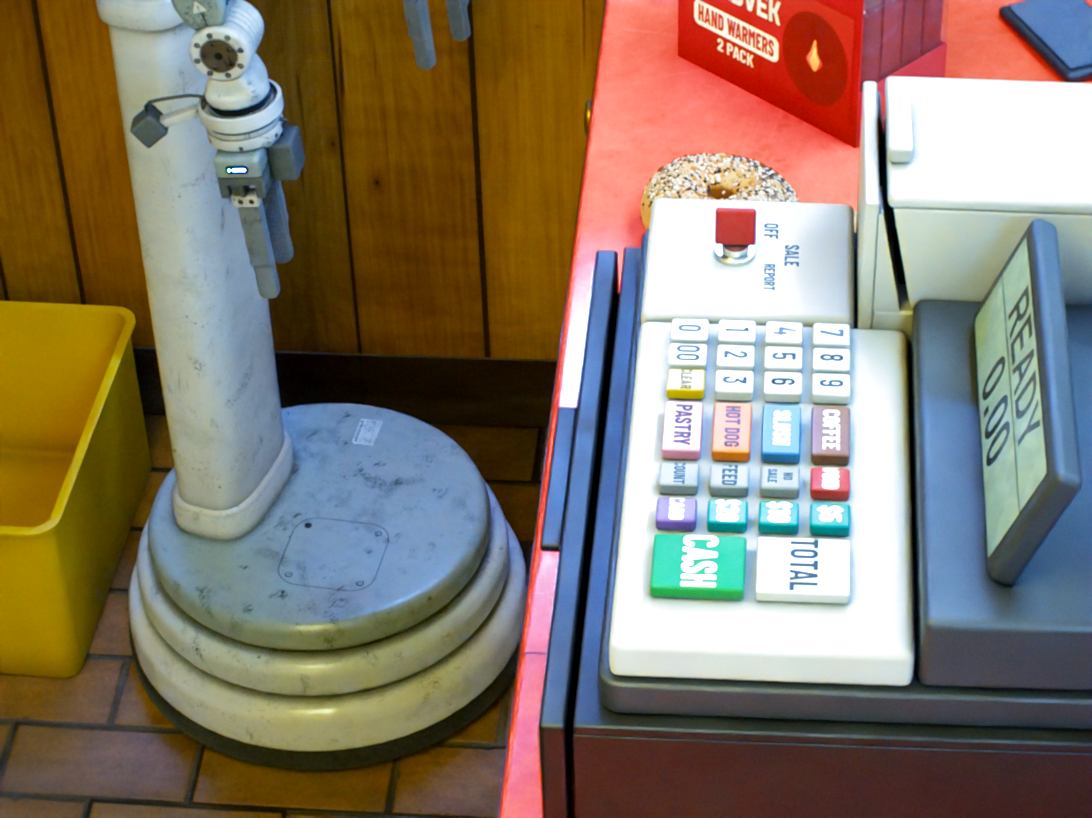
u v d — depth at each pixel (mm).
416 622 2664
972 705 1337
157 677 2735
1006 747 1344
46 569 2720
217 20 2113
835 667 1333
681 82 2000
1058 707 1333
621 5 2086
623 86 1998
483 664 2725
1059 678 1326
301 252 2988
